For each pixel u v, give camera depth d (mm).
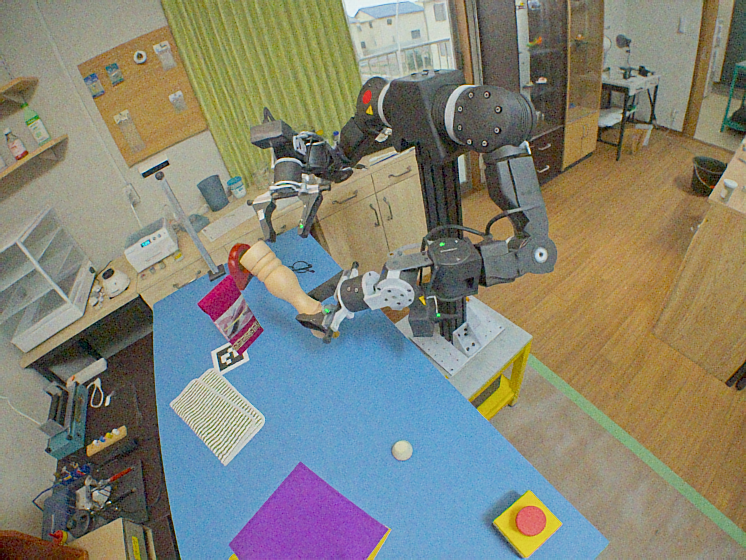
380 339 724
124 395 931
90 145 1124
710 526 685
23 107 823
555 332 1479
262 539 437
